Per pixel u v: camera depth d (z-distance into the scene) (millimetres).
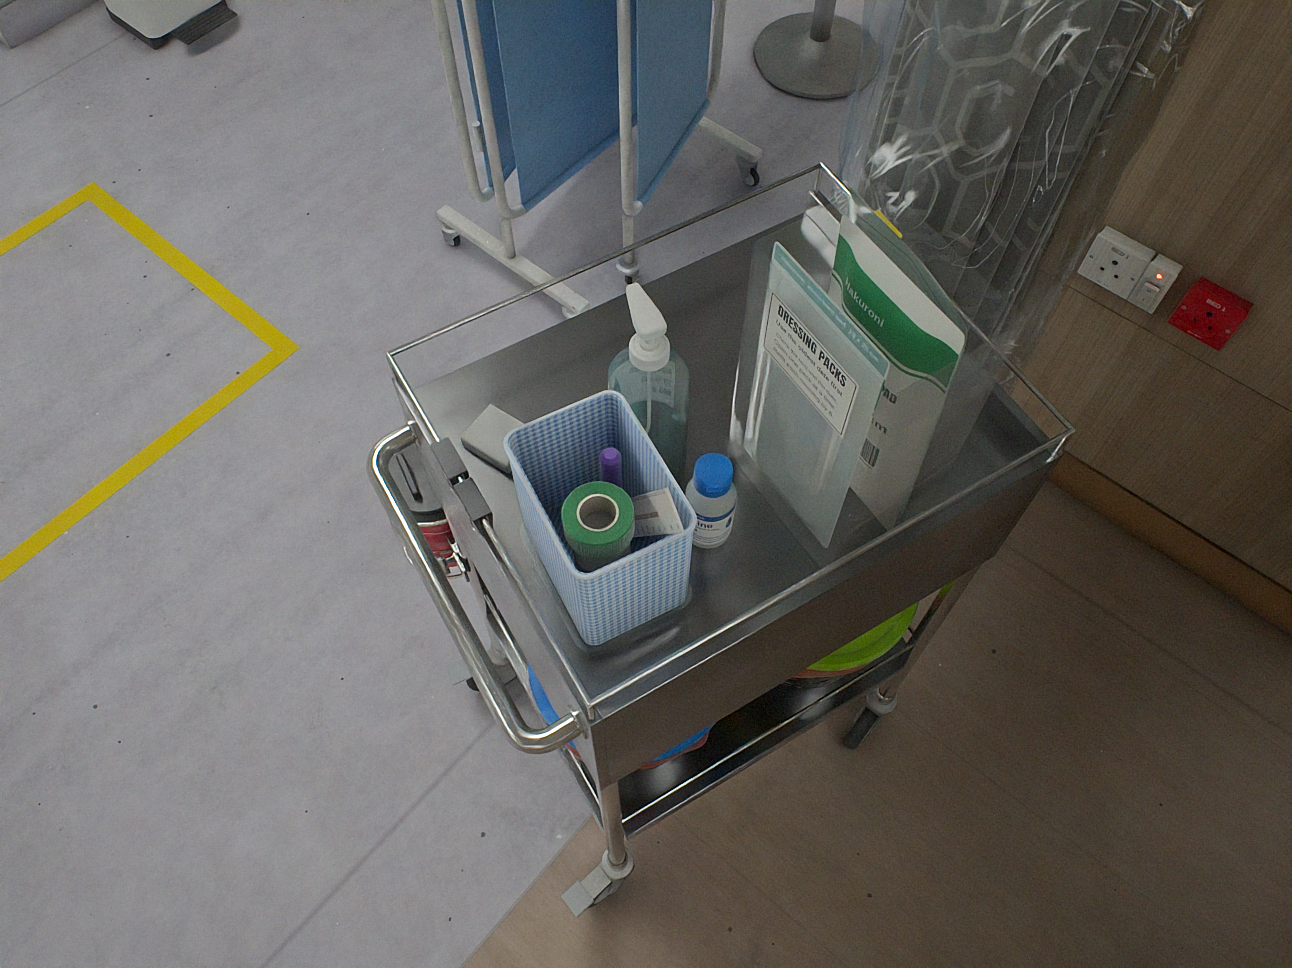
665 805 1366
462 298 2207
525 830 1653
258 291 2212
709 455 880
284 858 1629
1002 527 1080
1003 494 973
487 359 1068
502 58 1761
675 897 1604
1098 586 1877
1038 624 1839
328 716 1745
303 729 1733
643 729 939
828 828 1659
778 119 2496
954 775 1703
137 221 2311
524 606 895
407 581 1872
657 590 823
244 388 2083
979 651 1813
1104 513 1943
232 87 2538
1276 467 1608
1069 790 1692
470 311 2189
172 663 1790
